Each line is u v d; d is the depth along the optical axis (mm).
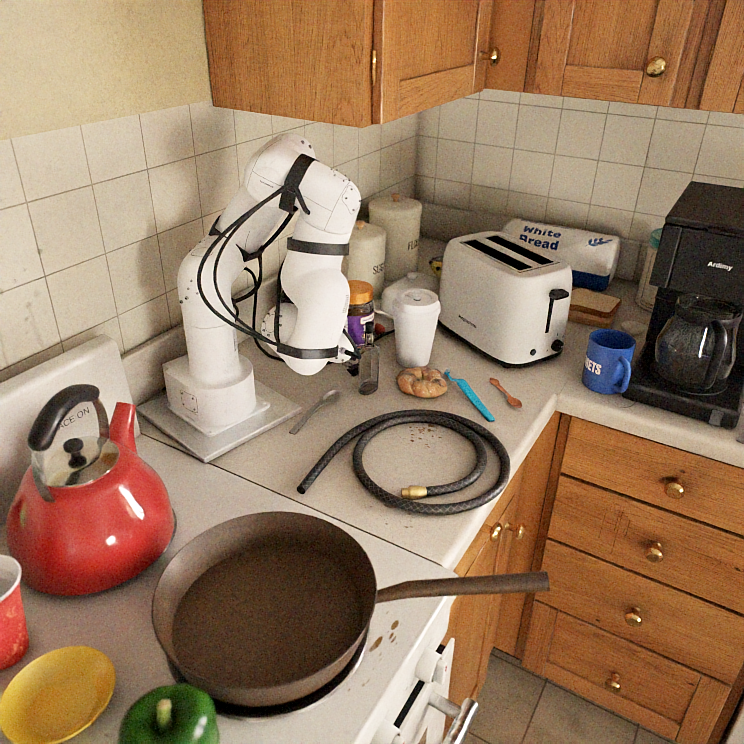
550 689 1734
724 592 1287
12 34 848
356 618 786
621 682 1531
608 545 1376
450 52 1197
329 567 852
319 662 736
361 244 1494
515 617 1632
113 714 700
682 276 1086
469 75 1276
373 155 1684
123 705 708
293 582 830
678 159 1558
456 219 1877
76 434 1003
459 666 1345
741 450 1117
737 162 1502
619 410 1203
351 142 1581
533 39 1316
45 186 941
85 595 829
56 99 921
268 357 1337
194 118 1142
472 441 1099
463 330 1383
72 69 929
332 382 1262
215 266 900
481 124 1755
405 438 1117
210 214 1238
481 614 1398
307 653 745
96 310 1074
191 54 1100
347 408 1189
